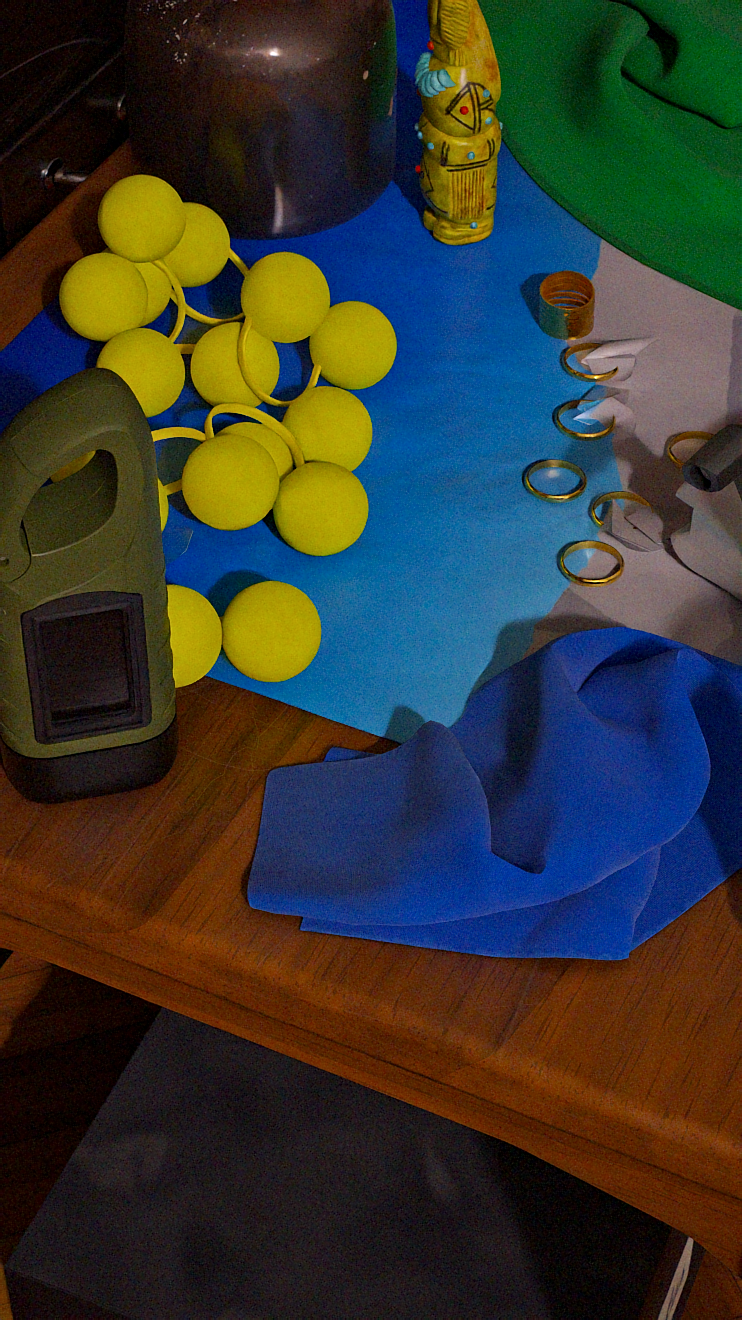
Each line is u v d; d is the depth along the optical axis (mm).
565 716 661
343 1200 1012
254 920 652
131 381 790
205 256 848
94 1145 1031
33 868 666
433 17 830
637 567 756
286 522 744
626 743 663
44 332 847
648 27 974
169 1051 1068
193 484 729
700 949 646
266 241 889
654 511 772
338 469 746
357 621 738
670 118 952
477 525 771
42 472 600
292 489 742
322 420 767
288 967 641
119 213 807
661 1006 631
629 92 966
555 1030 625
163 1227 1002
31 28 1004
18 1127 1280
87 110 1069
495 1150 1030
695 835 673
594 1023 627
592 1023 627
